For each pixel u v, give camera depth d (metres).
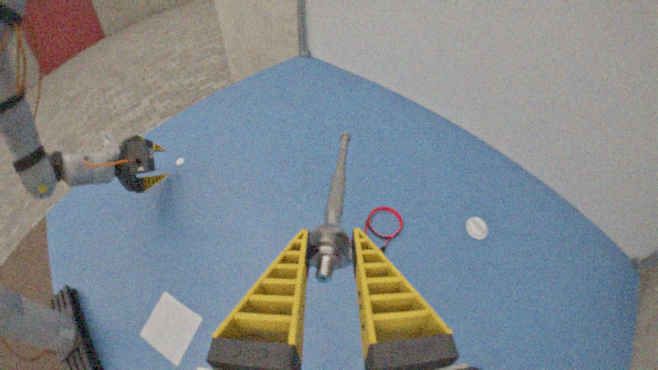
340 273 0.469
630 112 0.318
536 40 0.425
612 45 0.279
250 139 0.693
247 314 0.106
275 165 0.633
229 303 0.421
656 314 0.296
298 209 0.555
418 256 0.492
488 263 0.478
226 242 0.498
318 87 0.873
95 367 0.279
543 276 0.450
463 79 0.651
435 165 0.650
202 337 0.376
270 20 1.291
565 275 0.445
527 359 0.342
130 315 0.377
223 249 0.488
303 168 0.629
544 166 0.602
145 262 0.452
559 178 0.578
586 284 0.423
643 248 0.396
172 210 0.539
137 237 0.487
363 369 0.360
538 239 0.510
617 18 0.232
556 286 0.431
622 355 0.281
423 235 0.521
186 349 0.357
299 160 0.645
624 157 0.379
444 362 0.087
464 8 0.507
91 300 0.377
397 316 0.106
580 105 0.426
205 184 0.590
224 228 0.518
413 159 0.660
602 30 0.280
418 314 0.106
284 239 0.509
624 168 0.390
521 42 0.458
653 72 0.219
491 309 0.416
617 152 0.392
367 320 0.104
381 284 0.128
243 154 0.656
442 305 0.428
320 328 0.403
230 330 0.102
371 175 0.620
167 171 0.615
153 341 0.354
